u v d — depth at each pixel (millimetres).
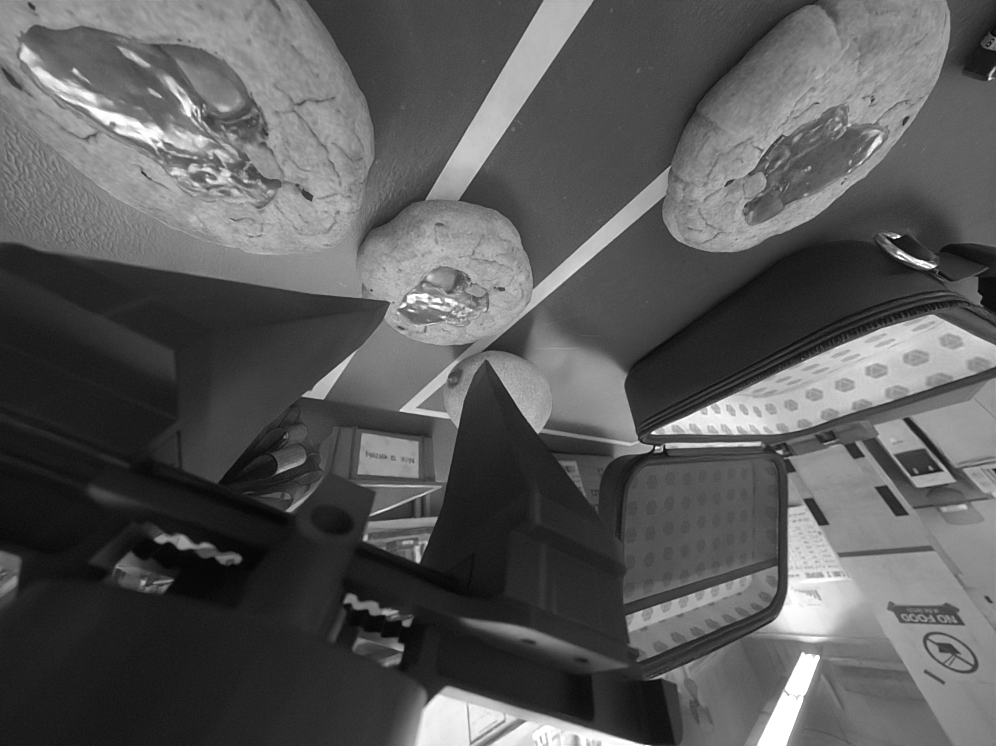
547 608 54
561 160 130
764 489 395
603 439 529
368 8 87
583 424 442
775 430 396
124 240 132
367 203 133
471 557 69
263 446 246
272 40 76
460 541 78
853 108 109
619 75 108
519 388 203
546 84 108
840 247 178
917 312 147
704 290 219
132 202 102
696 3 96
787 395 404
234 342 54
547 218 152
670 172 137
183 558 56
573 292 201
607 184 142
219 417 64
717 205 134
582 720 62
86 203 118
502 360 211
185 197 102
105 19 70
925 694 1436
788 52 98
